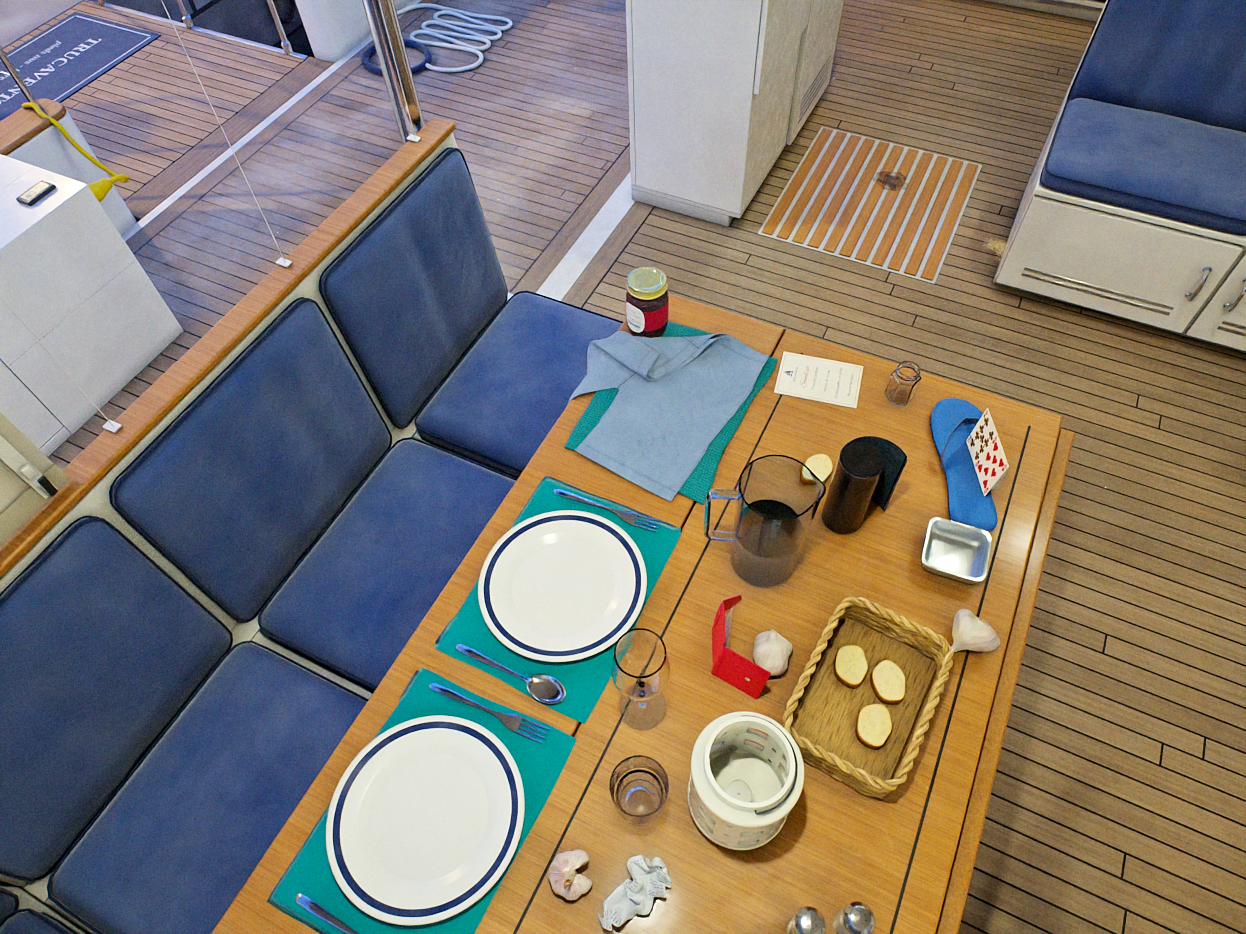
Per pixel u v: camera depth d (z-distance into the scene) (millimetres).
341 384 1677
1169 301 2432
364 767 1141
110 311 2440
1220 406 2400
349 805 1114
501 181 3107
